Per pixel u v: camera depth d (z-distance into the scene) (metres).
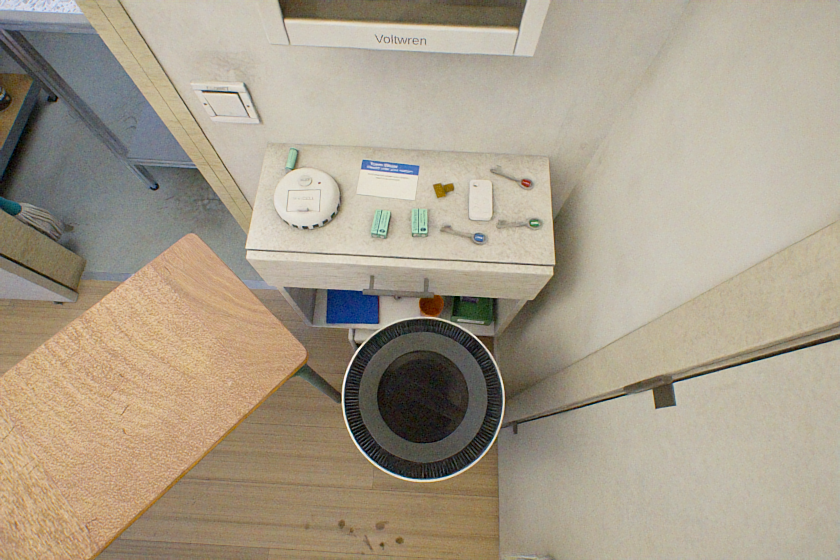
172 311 0.913
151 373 0.868
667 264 0.548
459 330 0.691
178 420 0.838
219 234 1.813
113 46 0.634
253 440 1.534
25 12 1.103
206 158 0.873
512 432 1.327
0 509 0.783
